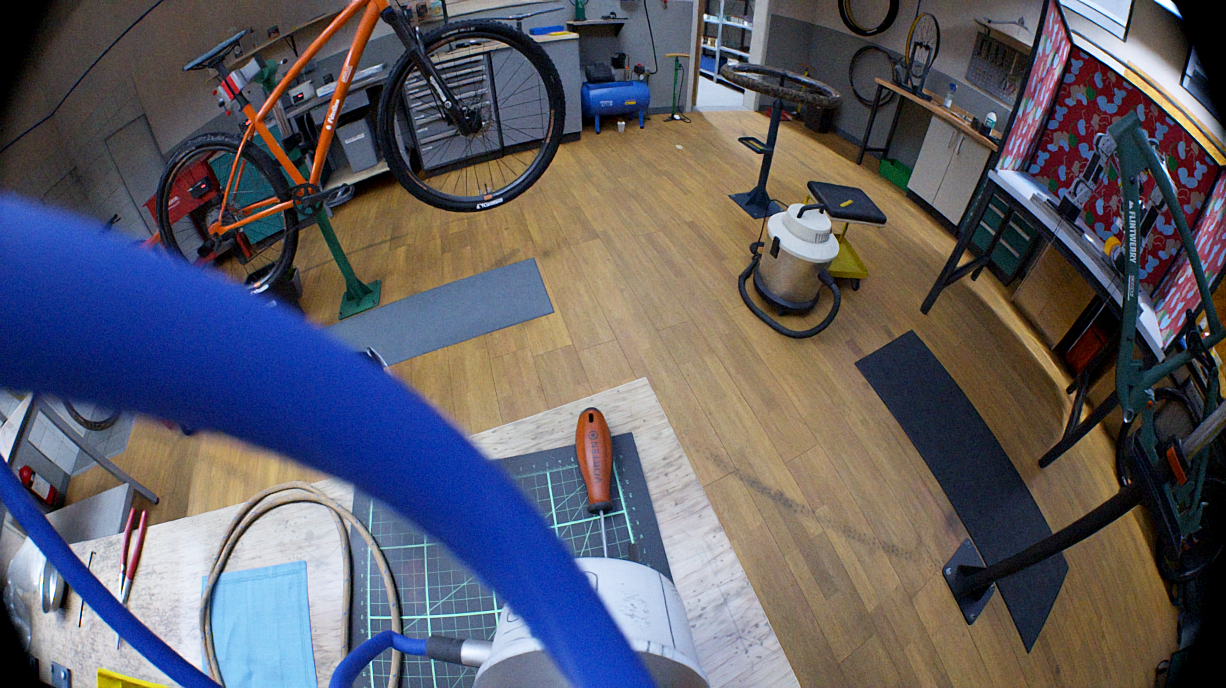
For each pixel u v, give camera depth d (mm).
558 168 2619
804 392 1372
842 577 923
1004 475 1020
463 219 2208
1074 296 1197
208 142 707
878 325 1597
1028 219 911
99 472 875
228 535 206
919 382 1366
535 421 299
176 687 100
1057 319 1362
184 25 1008
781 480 1154
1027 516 877
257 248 2292
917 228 2255
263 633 165
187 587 165
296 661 159
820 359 1473
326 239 1457
